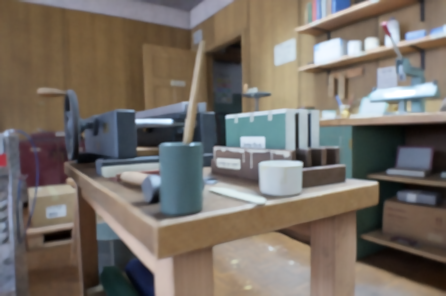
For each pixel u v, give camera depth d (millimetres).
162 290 429
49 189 2535
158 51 4231
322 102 2854
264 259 1967
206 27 4577
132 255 1415
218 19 4290
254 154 643
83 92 4181
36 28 3844
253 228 432
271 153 597
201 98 4580
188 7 4847
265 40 3482
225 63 5411
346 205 546
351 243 607
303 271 1791
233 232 413
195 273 417
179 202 379
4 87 3683
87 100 4211
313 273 631
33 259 2020
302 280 1683
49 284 1674
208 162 919
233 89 5524
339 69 2687
